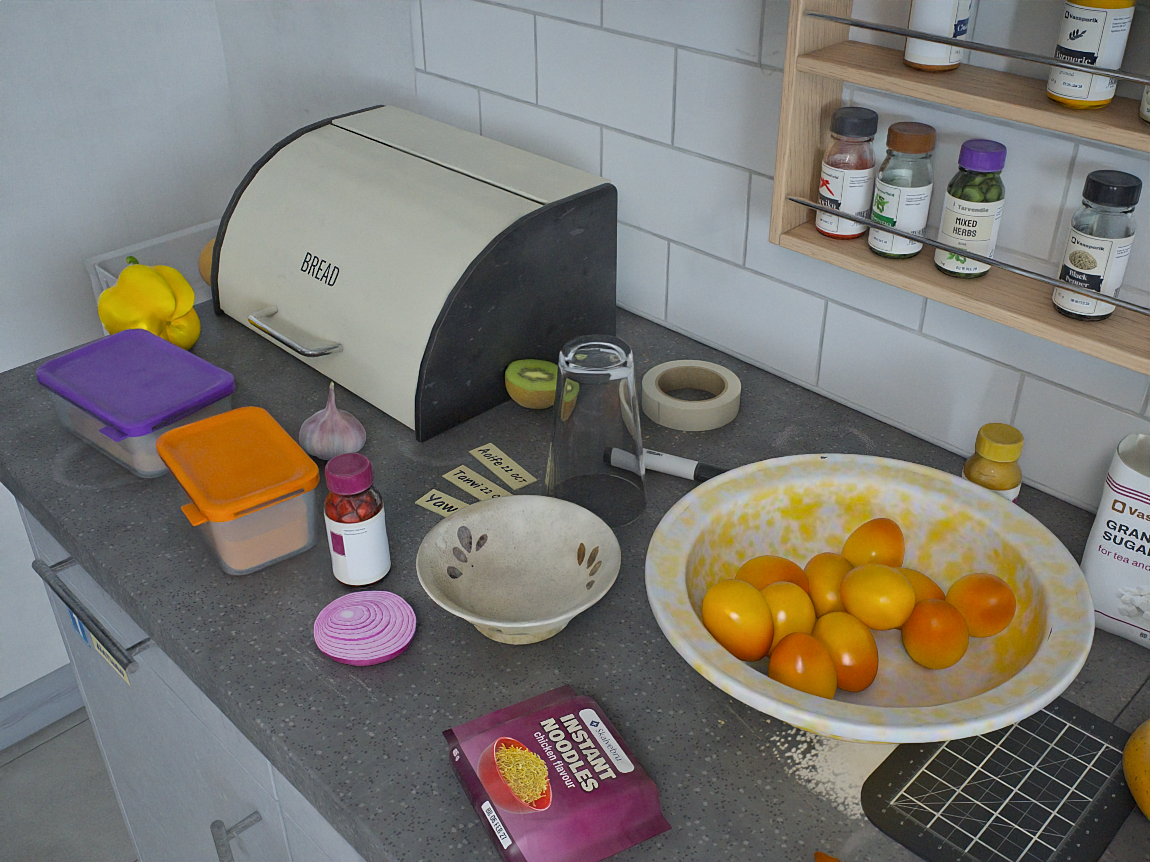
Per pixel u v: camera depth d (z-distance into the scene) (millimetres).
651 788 691
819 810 703
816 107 958
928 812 697
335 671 808
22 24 1524
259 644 831
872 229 946
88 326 1758
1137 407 896
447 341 1028
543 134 1276
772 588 790
